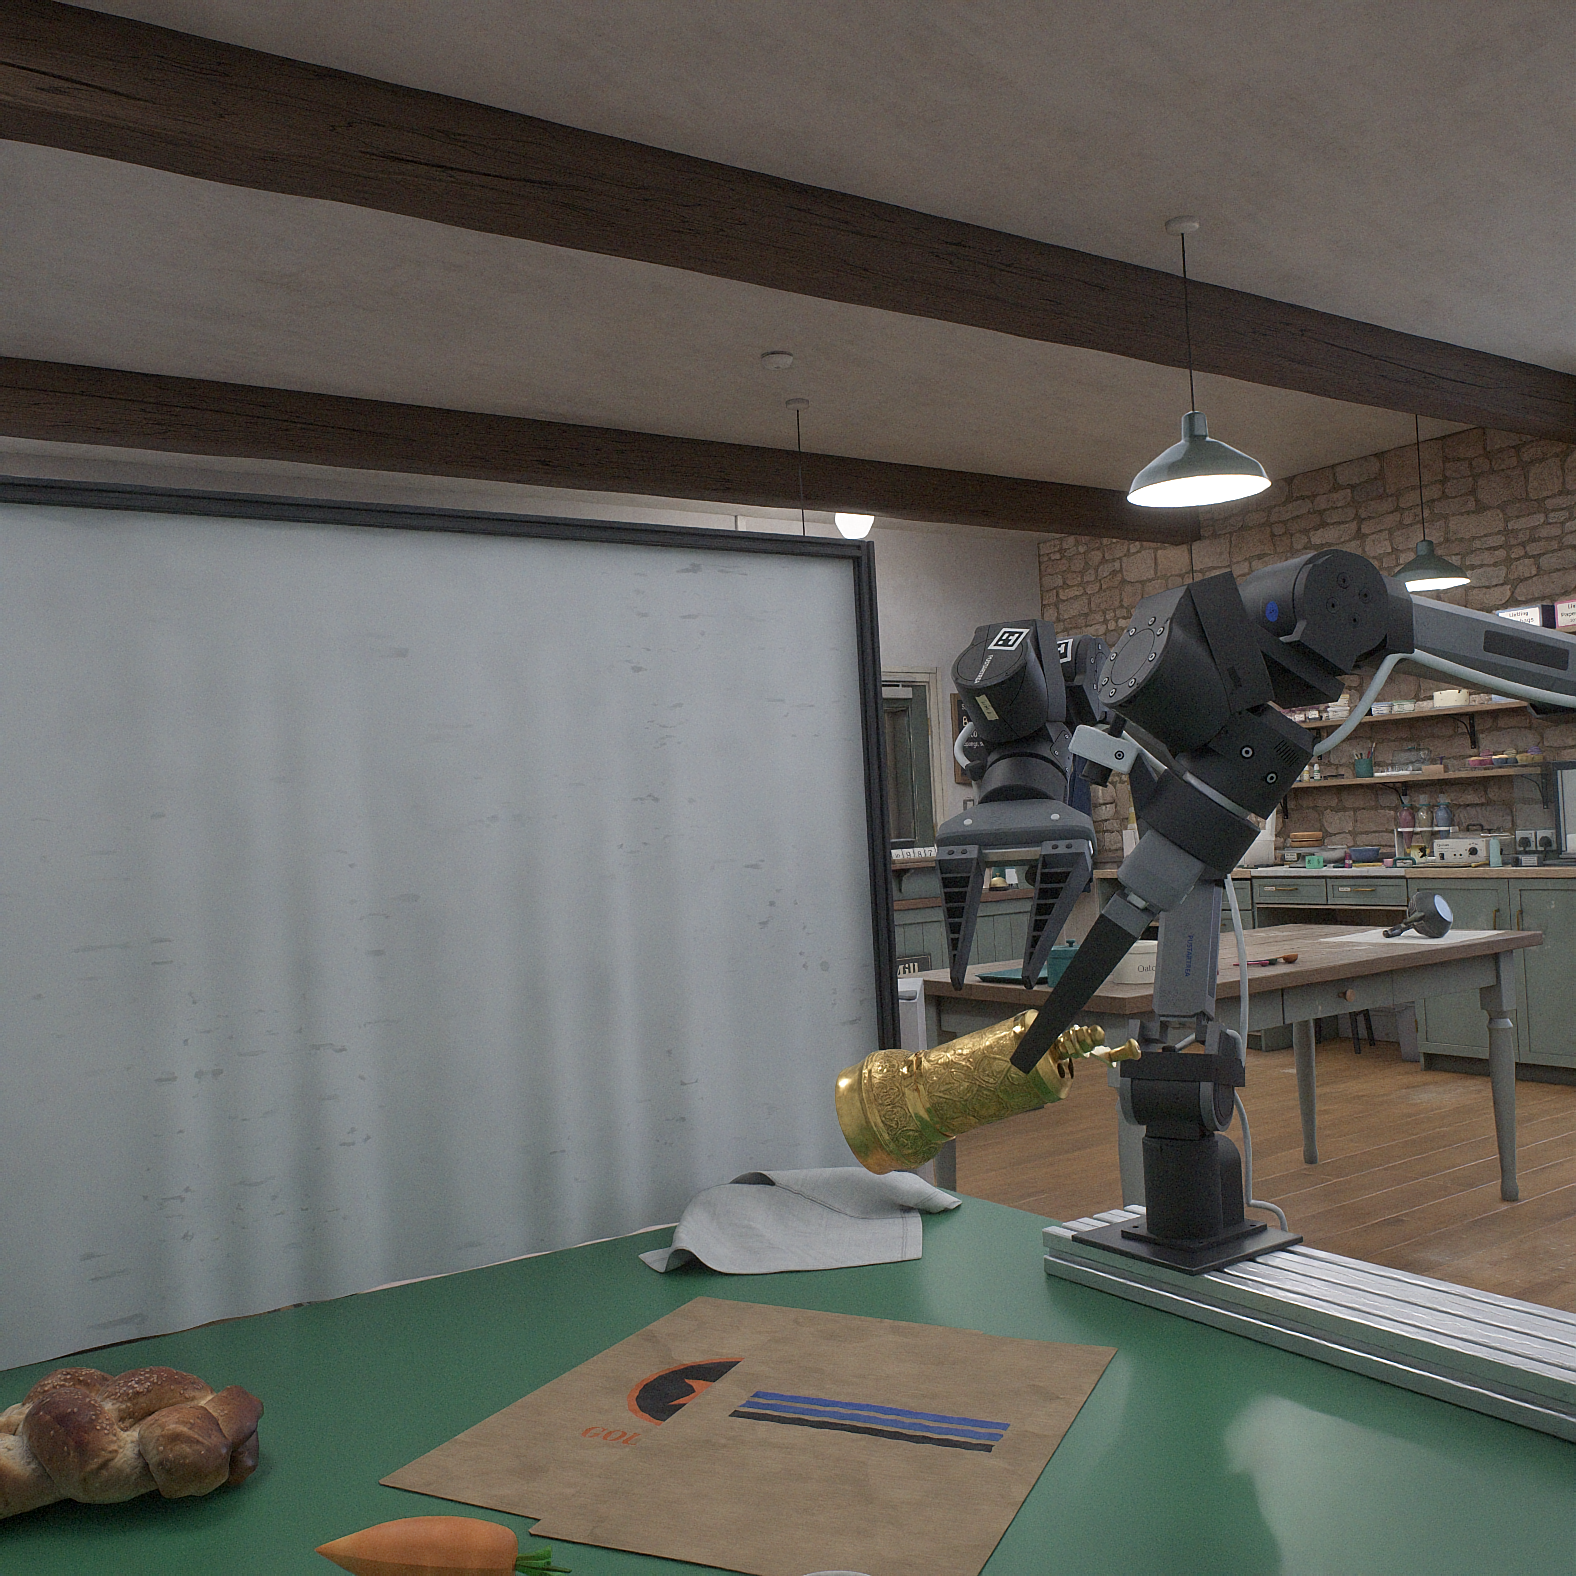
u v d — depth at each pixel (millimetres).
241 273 4358
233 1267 1333
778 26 3163
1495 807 6952
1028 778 1007
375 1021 1417
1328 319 5227
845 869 1720
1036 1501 895
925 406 6160
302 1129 1371
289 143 3172
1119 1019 3513
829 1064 1701
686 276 4572
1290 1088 6317
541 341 5101
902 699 8727
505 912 1491
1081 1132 5675
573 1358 1183
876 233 4079
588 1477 959
